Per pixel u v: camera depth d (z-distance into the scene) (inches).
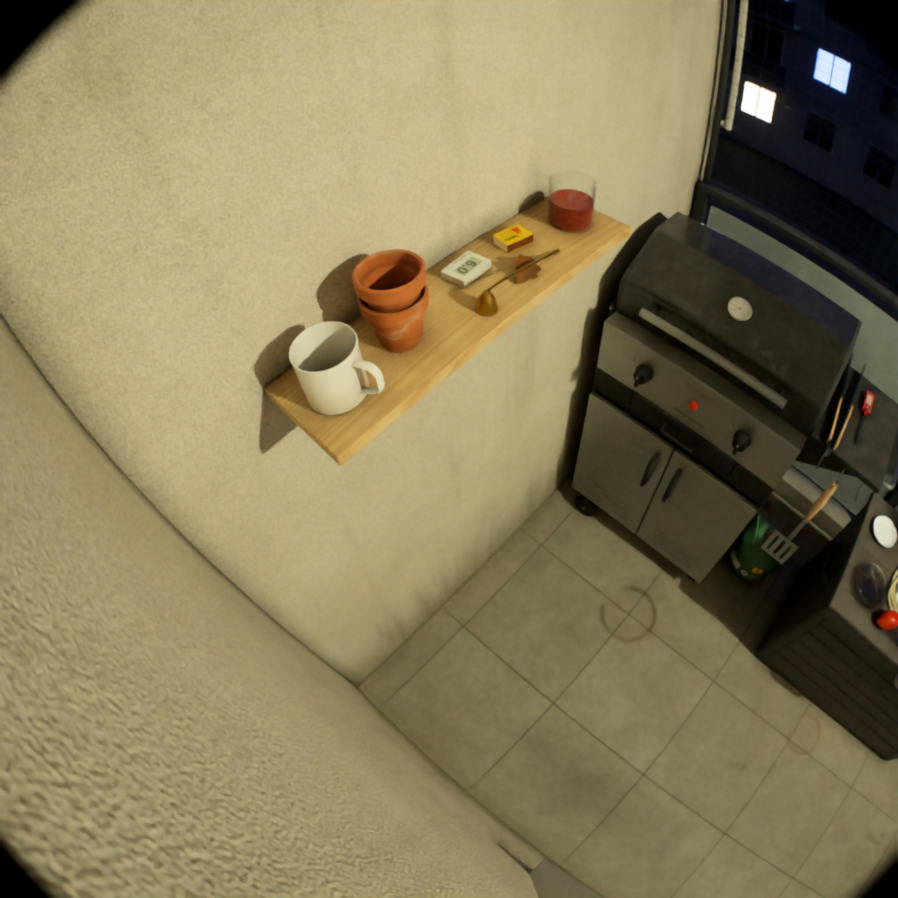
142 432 22.86
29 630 5.23
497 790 58.05
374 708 58.50
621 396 56.71
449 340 28.35
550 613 70.53
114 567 11.53
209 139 16.97
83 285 16.48
